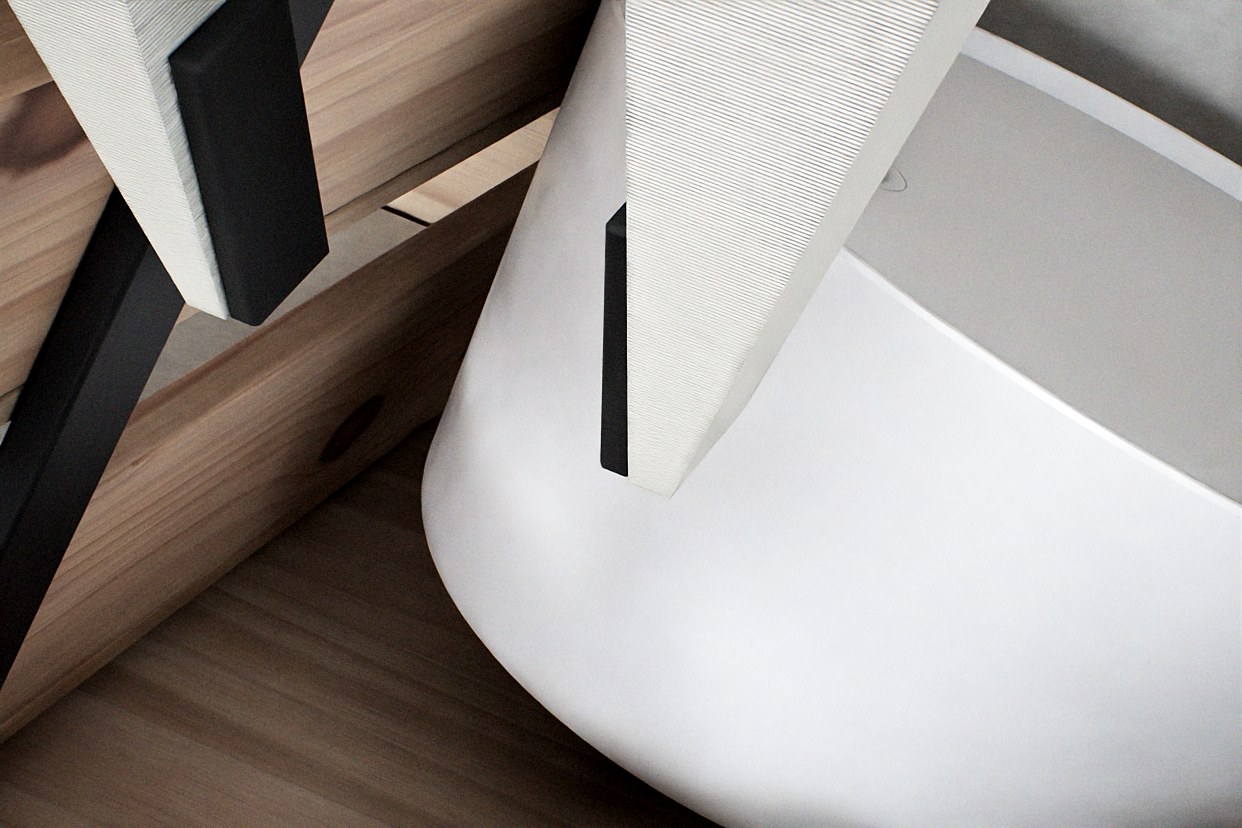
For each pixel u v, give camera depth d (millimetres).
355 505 524
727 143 125
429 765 456
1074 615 381
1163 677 387
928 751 408
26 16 146
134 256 316
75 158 297
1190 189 528
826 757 414
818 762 415
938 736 405
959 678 395
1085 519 369
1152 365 415
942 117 478
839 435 380
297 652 474
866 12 110
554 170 427
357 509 523
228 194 158
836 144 121
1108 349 410
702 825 466
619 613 417
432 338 509
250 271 168
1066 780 410
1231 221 523
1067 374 390
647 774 432
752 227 131
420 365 515
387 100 388
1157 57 606
